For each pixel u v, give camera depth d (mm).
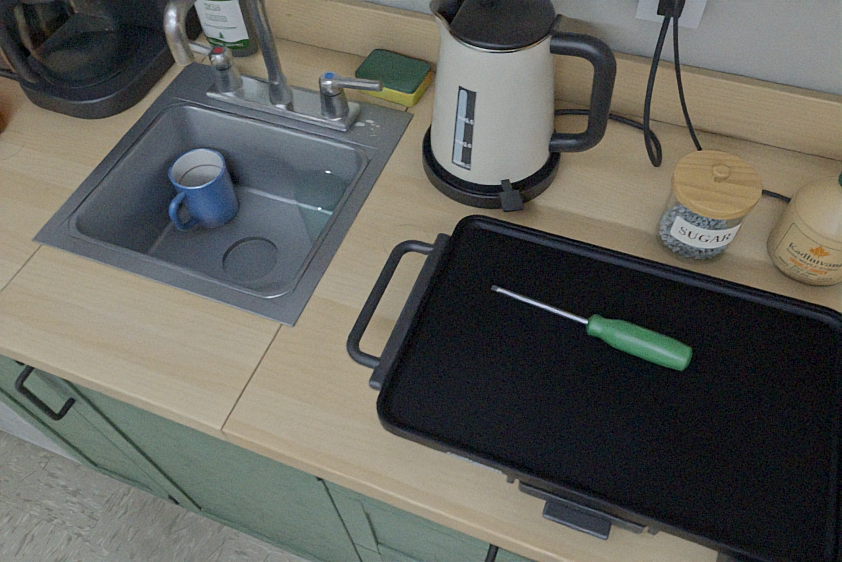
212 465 1013
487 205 843
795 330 672
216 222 1033
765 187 853
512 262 733
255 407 708
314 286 790
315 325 763
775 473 592
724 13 797
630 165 883
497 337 681
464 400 643
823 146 864
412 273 798
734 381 643
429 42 963
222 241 1030
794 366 650
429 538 869
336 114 924
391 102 971
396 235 832
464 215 846
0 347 772
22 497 1592
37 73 917
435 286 713
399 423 631
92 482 1606
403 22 953
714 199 719
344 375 726
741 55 830
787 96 828
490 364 664
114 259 824
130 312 782
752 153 887
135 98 982
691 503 581
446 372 661
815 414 622
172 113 982
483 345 676
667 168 878
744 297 695
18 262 831
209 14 983
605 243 812
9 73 1024
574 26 882
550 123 808
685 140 905
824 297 758
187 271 810
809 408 625
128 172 933
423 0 936
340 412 702
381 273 724
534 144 800
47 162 928
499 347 674
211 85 983
